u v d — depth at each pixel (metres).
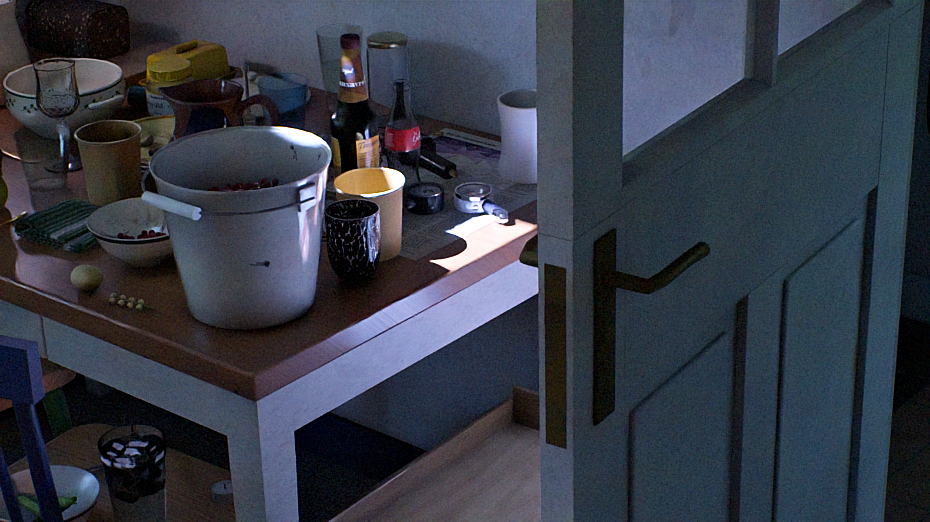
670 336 2.070
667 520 2.185
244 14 3.357
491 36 3.007
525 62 2.981
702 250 1.946
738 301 2.208
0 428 3.760
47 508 2.303
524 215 2.740
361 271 2.523
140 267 2.611
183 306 2.495
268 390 2.344
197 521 2.579
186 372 2.400
